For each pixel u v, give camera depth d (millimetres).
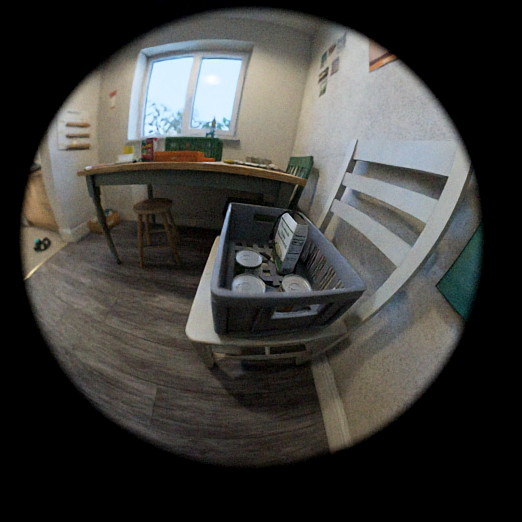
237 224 513
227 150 1117
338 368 344
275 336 252
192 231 1411
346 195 491
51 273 428
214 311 176
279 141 1091
